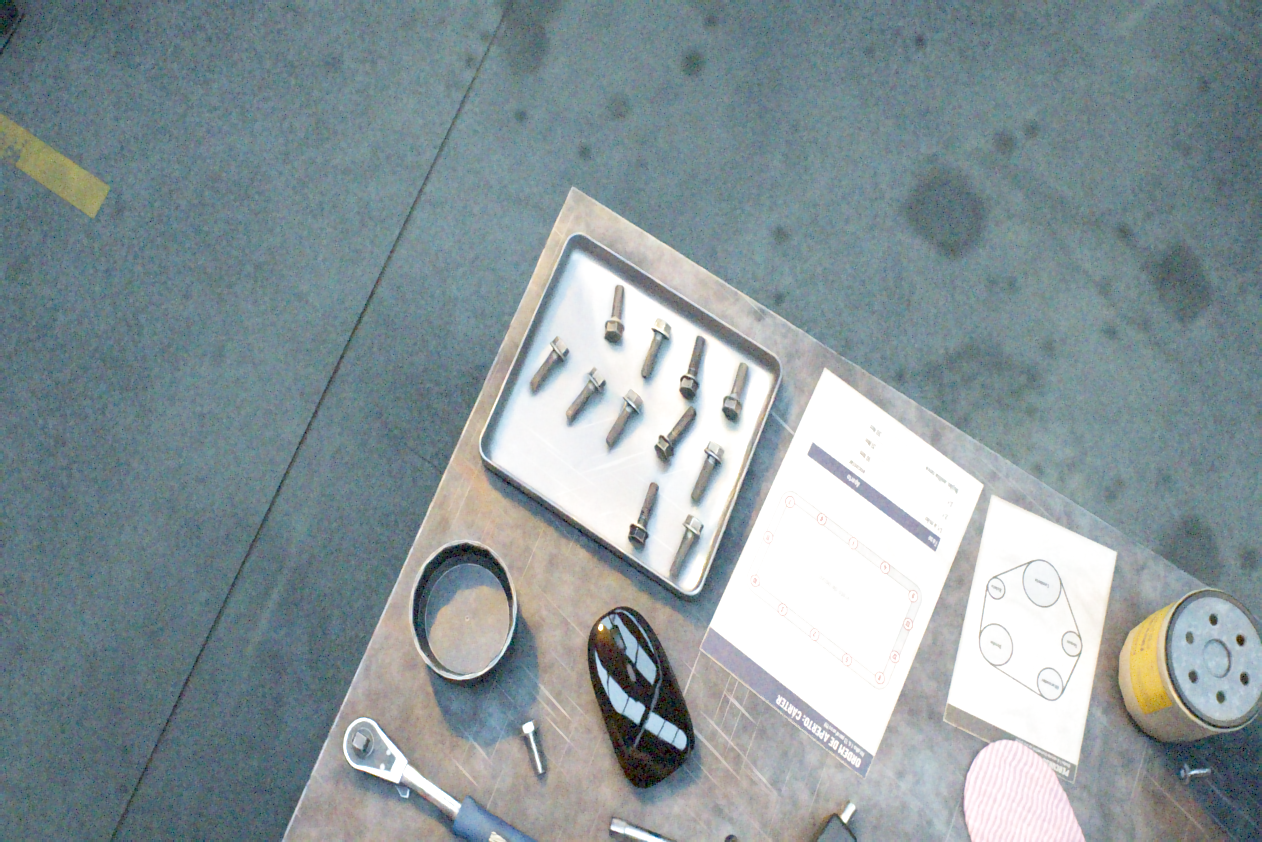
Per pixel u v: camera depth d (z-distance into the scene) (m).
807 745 0.876
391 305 1.837
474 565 0.889
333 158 1.894
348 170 1.890
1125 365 1.825
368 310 1.834
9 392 1.798
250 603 1.726
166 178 1.883
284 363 1.813
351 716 0.877
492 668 0.848
